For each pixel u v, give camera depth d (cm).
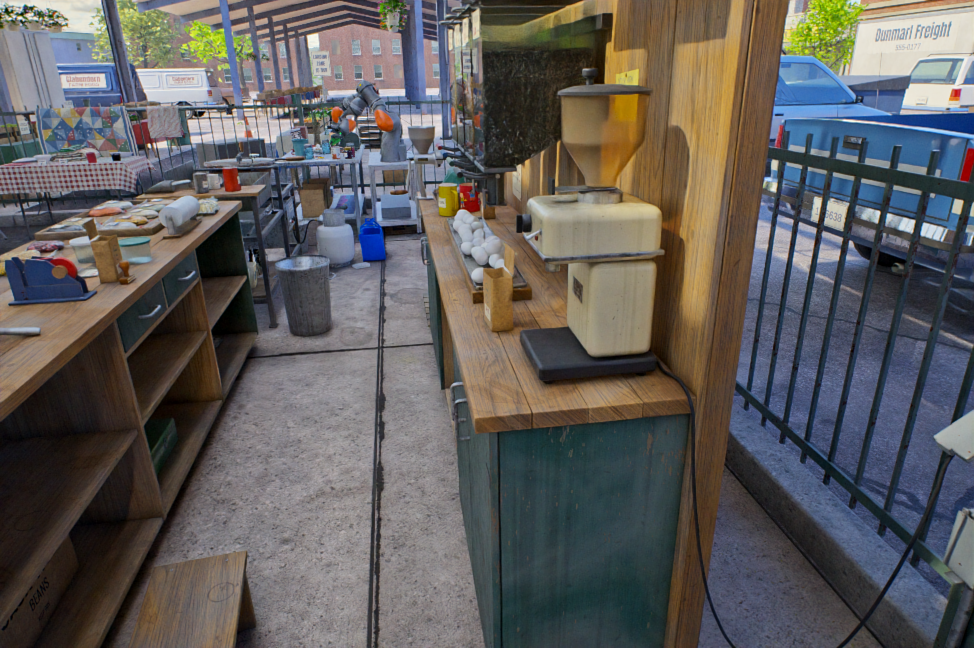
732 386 122.3
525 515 128.7
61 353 153.9
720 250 111.5
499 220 274.3
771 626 177.4
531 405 120.3
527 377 131.4
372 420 288.9
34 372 143.0
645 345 128.2
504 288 151.6
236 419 292.1
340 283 483.0
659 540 136.6
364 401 306.1
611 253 119.3
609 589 139.6
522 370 134.6
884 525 180.2
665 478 130.6
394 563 203.5
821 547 196.3
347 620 182.4
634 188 146.7
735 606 184.3
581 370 126.9
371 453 263.5
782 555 203.3
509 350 144.5
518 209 289.4
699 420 124.2
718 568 198.6
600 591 139.4
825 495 210.9
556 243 117.1
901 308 168.9
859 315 183.7
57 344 158.2
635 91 110.5
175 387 285.3
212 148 758.9
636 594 141.4
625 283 122.4
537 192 247.7
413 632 178.0
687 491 130.3
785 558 202.0
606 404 120.1
